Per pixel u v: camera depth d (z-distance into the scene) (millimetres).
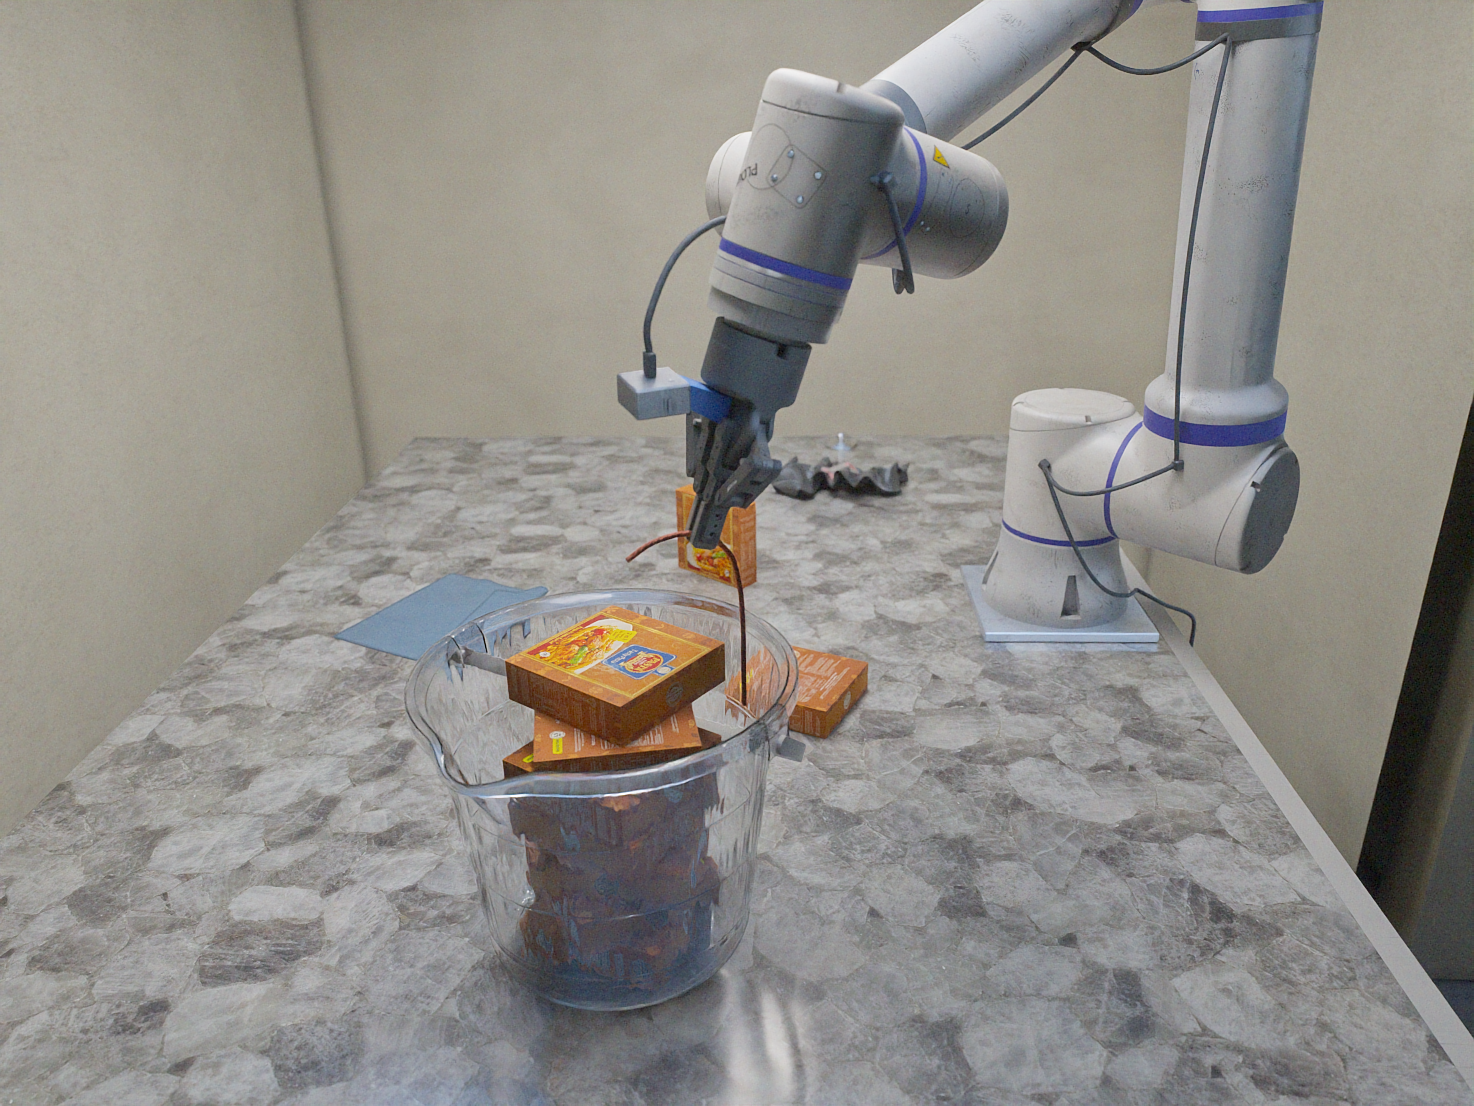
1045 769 1228
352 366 2801
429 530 1917
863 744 1280
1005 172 2550
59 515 1686
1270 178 1169
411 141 2586
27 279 1613
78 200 1727
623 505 2014
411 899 1049
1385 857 1969
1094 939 986
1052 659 1459
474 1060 875
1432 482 1619
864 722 1324
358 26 2497
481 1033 899
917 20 2438
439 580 1719
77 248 1726
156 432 1943
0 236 1557
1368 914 1014
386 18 2488
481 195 2626
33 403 1627
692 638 956
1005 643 1502
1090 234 2594
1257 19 1106
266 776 1240
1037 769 1228
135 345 1879
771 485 2100
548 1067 867
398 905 1041
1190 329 1268
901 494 2044
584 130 2559
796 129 745
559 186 2609
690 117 2537
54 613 1675
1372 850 2013
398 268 2701
